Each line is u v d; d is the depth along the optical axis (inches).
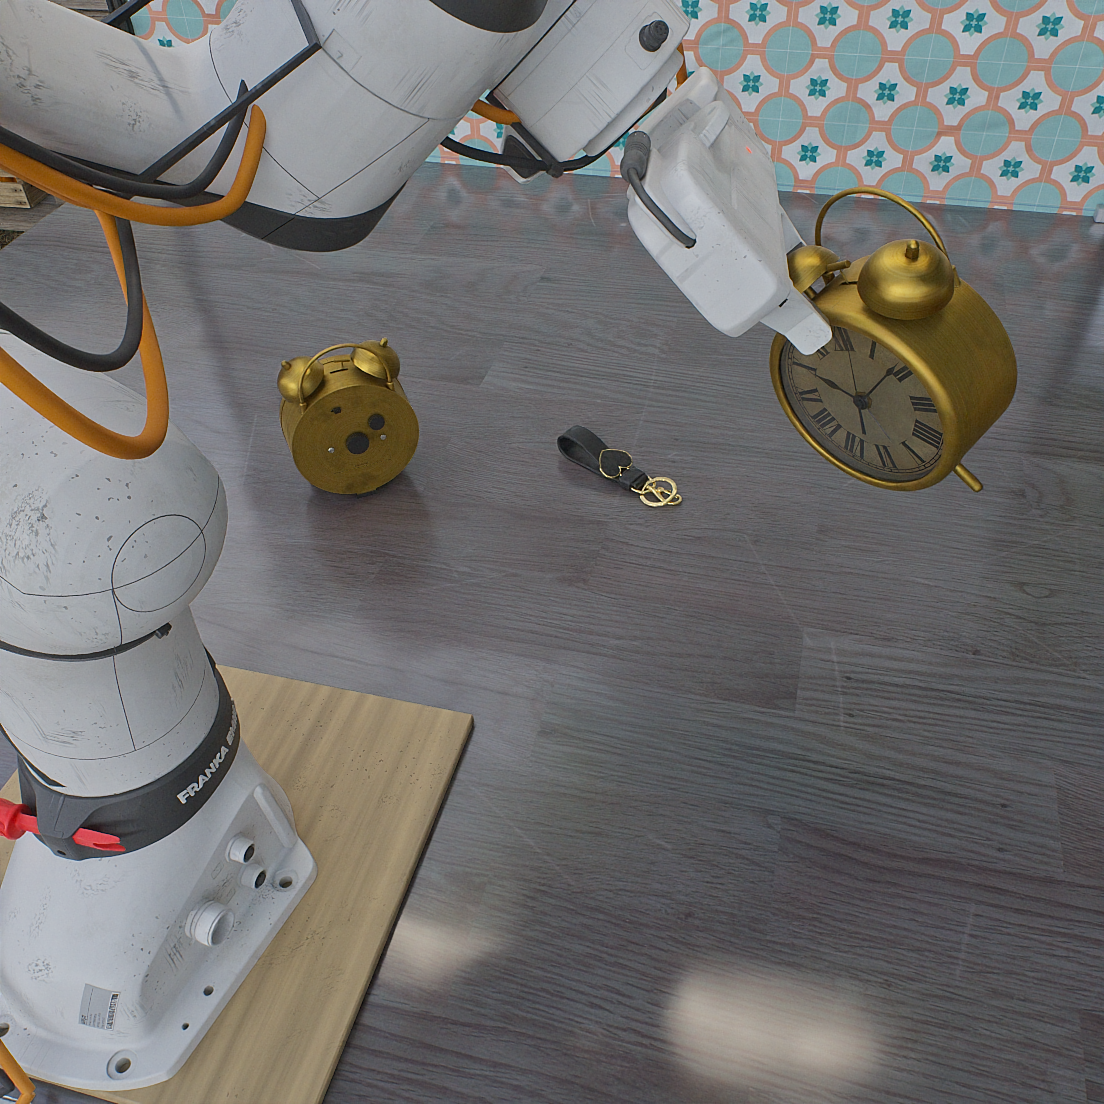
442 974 25.26
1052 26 48.78
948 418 20.03
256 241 54.36
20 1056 23.38
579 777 29.33
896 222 53.96
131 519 15.70
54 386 16.40
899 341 19.73
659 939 25.76
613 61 18.05
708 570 35.33
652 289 49.53
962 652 32.34
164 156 15.59
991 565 35.14
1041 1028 23.94
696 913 26.23
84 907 22.64
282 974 24.97
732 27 52.36
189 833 23.51
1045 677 31.52
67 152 15.00
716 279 17.73
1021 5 48.54
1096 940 25.43
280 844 26.77
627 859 27.40
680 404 42.52
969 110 52.08
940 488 38.17
